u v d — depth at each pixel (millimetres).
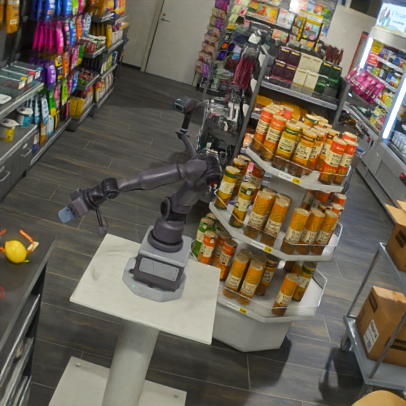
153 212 4261
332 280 4129
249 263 2841
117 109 6511
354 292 4055
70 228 3644
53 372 2406
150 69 8944
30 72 3479
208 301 1953
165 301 1868
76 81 4997
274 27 8629
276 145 2674
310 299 3068
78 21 4339
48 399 2246
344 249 4744
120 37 6388
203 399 2559
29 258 1608
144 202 4376
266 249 2671
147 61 8900
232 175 2820
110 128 5788
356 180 6890
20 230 1733
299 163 2587
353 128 4046
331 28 8665
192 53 8833
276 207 2602
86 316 2861
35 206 3762
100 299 1764
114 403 2128
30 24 3946
